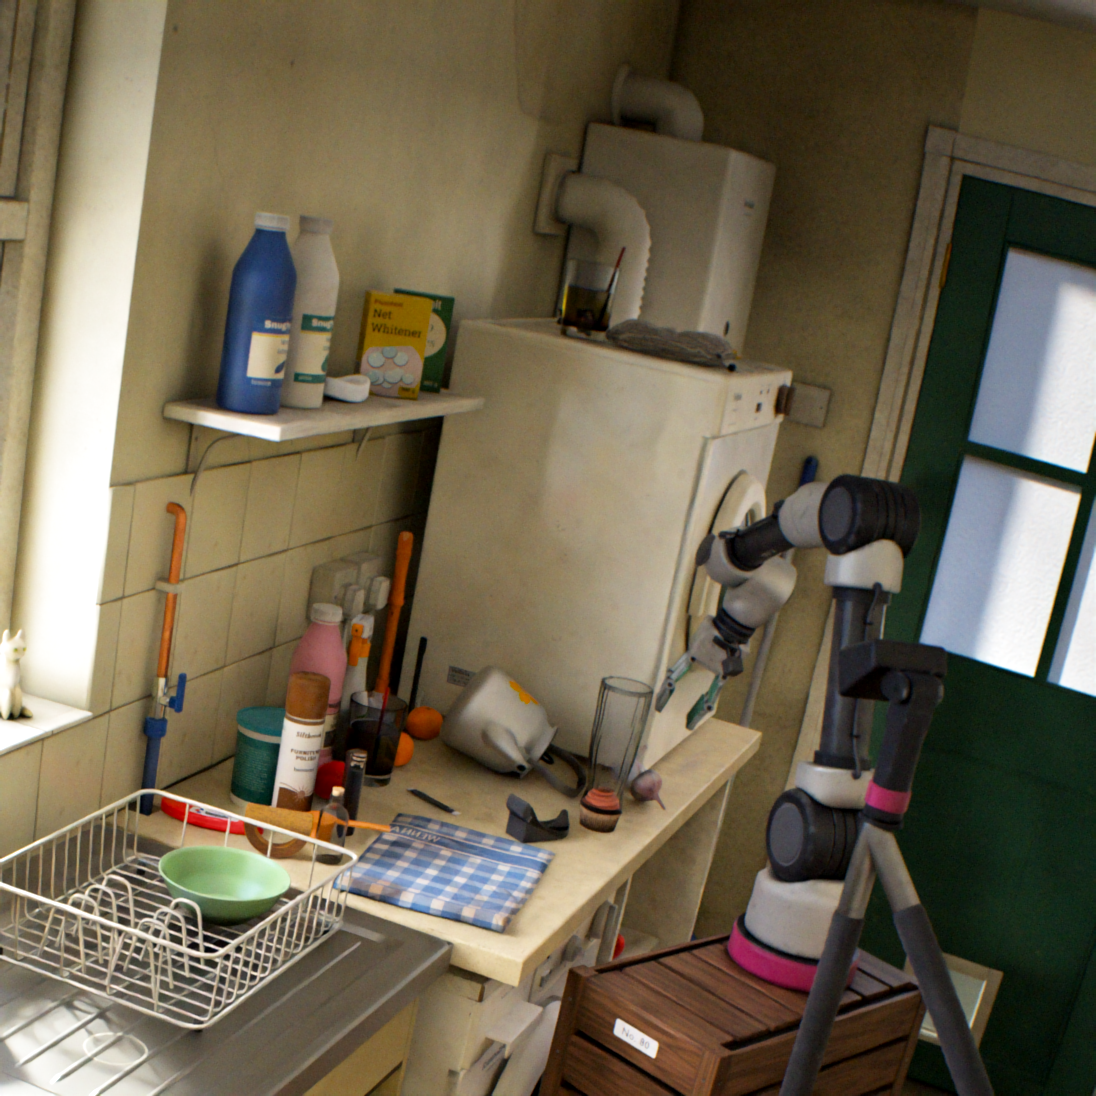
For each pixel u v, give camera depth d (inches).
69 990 77.51
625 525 107.17
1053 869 147.12
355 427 91.71
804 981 90.98
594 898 95.12
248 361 85.54
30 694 91.60
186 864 85.90
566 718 113.45
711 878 162.91
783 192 138.28
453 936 87.24
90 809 93.68
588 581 109.59
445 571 114.06
